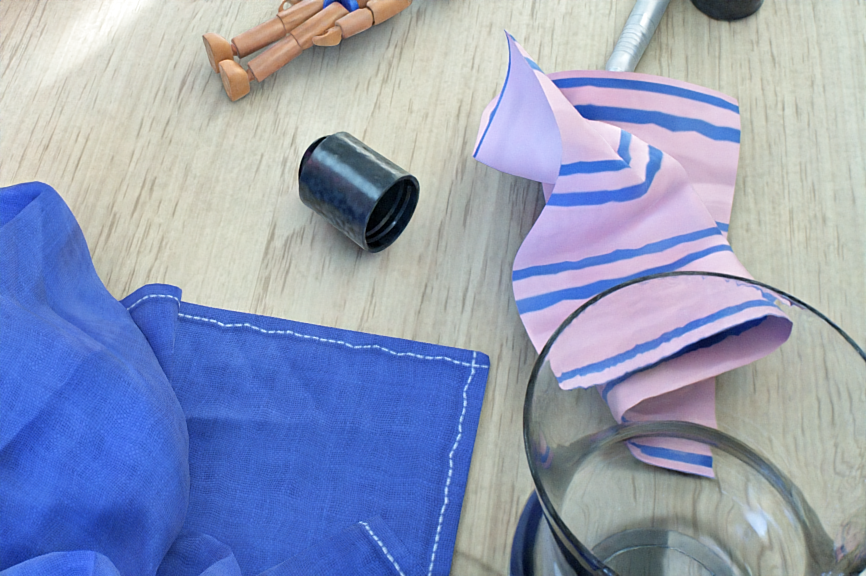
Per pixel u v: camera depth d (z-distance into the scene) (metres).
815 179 0.427
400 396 0.395
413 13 0.497
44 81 0.500
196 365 0.411
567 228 0.388
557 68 0.471
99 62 0.502
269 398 0.400
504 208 0.436
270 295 0.427
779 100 0.449
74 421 0.360
